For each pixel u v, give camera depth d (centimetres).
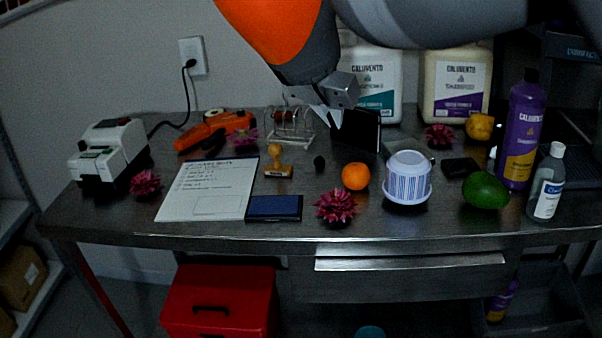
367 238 65.4
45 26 110.8
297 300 77.9
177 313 114.3
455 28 22.8
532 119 62.2
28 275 154.1
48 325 153.5
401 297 74.2
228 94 120.0
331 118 62.6
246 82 117.1
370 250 66.9
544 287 122.4
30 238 179.8
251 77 116.0
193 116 118.9
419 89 101.7
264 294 119.3
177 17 107.2
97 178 83.2
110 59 116.8
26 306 148.4
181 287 124.0
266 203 74.3
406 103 112.2
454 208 69.1
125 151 87.6
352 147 92.3
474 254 64.9
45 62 119.1
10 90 127.3
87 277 91.0
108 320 101.3
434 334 119.1
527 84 61.2
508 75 103.9
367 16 25.9
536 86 60.5
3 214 148.5
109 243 75.3
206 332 110.7
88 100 126.5
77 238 76.4
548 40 64.1
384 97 95.1
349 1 25.9
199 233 70.5
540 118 62.1
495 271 63.2
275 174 84.0
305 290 75.8
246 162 90.0
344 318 130.8
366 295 74.7
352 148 91.9
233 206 75.9
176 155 97.8
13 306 145.9
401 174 66.6
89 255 177.0
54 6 106.4
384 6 23.8
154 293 172.9
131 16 107.8
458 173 76.9
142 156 95.3
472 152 85.4
